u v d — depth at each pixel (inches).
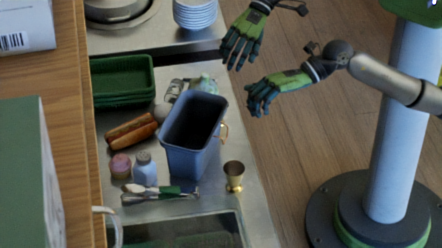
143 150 77.20
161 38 96.44
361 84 136.58
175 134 79.09
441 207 112.75
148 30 97.86
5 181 28.55
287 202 118.39
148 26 98.47
